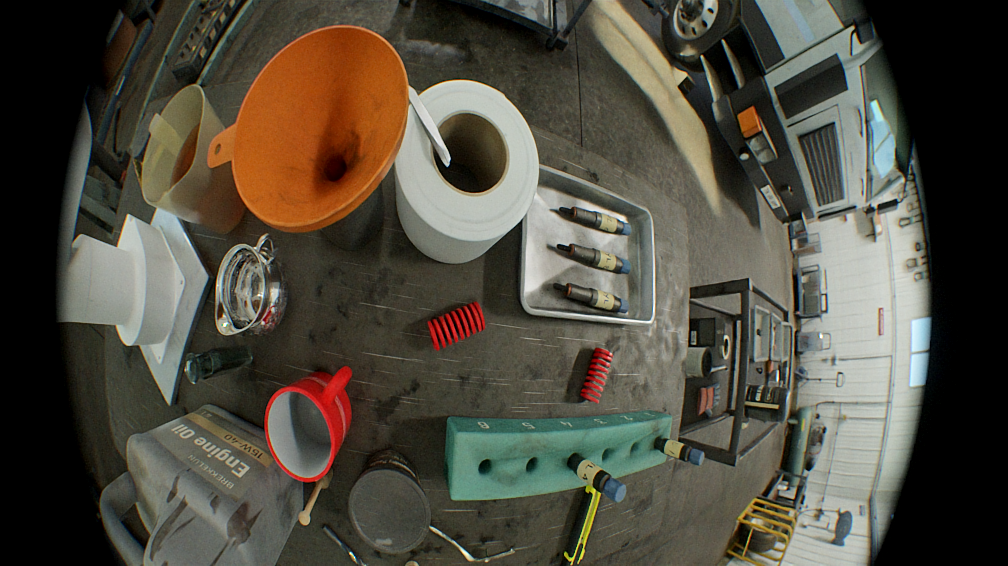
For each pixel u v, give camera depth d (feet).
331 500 0.921
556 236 1.328
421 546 1.023
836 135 2.235
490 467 1.003
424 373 1.105
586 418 1.274
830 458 6.163
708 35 4.904
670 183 5.874
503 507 1.160
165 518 0.178
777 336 2.442
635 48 6.154
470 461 0.934
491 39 4.568
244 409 0.823
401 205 0.921
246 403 0.830
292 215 0.513
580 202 1.392
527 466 1.084
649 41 6.551
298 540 0.831
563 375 1.301
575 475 1.063
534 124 4.671
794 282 11.530
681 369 1.609
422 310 1.122
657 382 1.516
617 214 1.472
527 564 1.170
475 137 1.006
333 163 0.753
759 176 5.371
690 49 5.731
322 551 0.865
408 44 4.034
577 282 1.347
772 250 9.185
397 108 0.589
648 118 5.857
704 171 6.674
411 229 0.985
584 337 1.353
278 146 0.544
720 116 4.879
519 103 4.615
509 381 1.215
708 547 6.156
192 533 0.225
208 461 0.448
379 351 1.055
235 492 0.444
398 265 1.104
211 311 0.792
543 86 4.829
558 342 1.304
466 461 0.930
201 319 0.766
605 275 1.408
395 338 1.080
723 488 6.387
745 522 6.532
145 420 0.510
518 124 0.933
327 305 0.999
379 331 1.061
